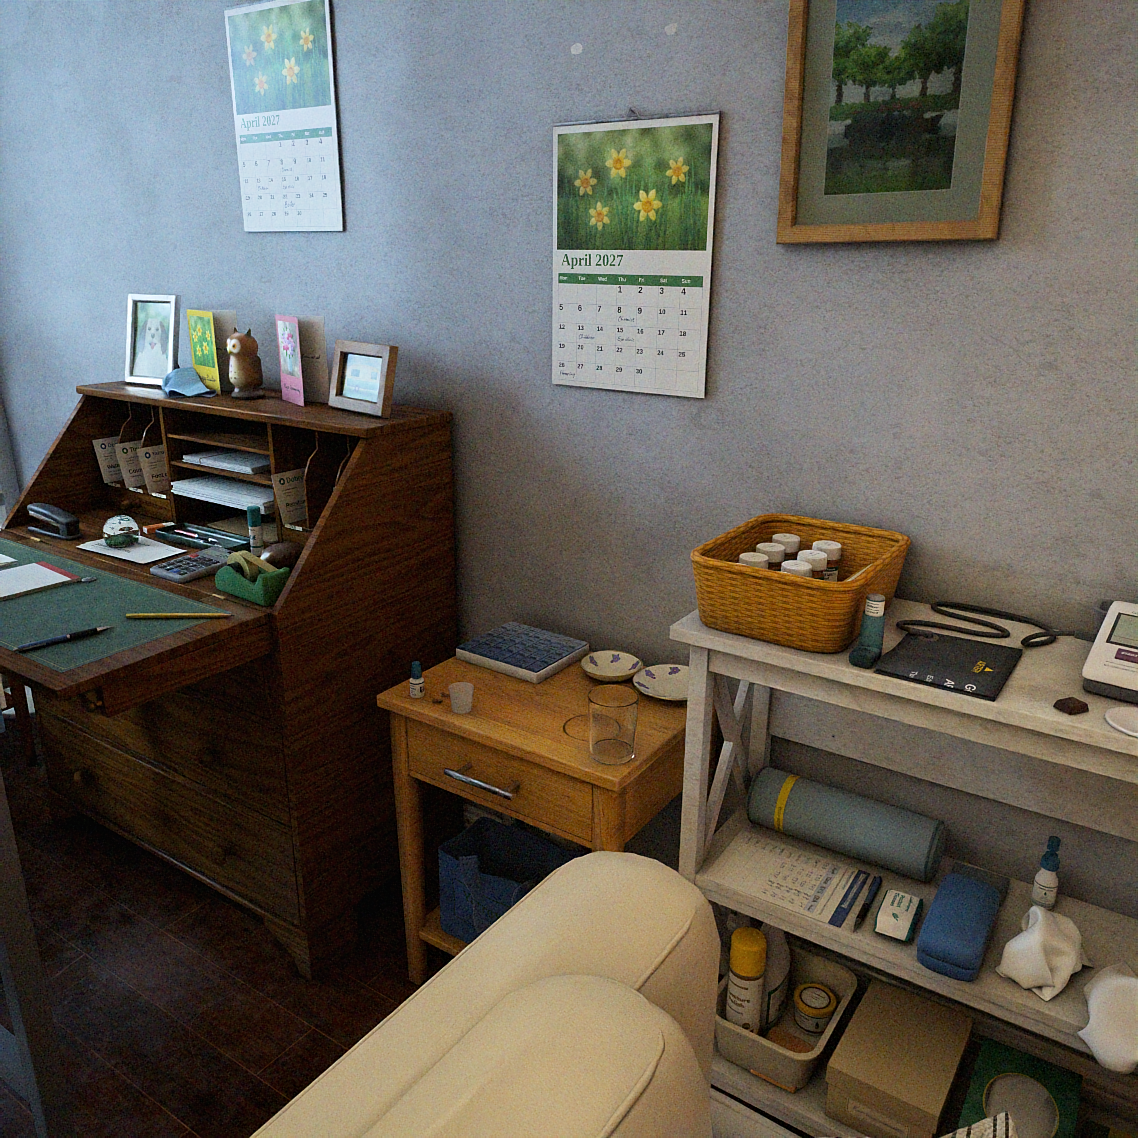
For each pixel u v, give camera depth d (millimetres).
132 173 2243
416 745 1625
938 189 1277
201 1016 1733
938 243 1307
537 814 1503
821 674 1220
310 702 1689
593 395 1684
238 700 1721
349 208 1891
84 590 1697
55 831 2279
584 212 1591
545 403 1747
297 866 1754
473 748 1546
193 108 2068
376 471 1717
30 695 2879
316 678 1690
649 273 1553
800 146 1363
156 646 1463
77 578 1742
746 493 1566
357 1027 1711
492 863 1832
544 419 1757
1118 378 1229
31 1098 1329
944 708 1167
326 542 1650
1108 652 1137
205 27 1985
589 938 657
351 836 1845
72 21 2222
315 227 1945
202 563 1794
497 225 1704
